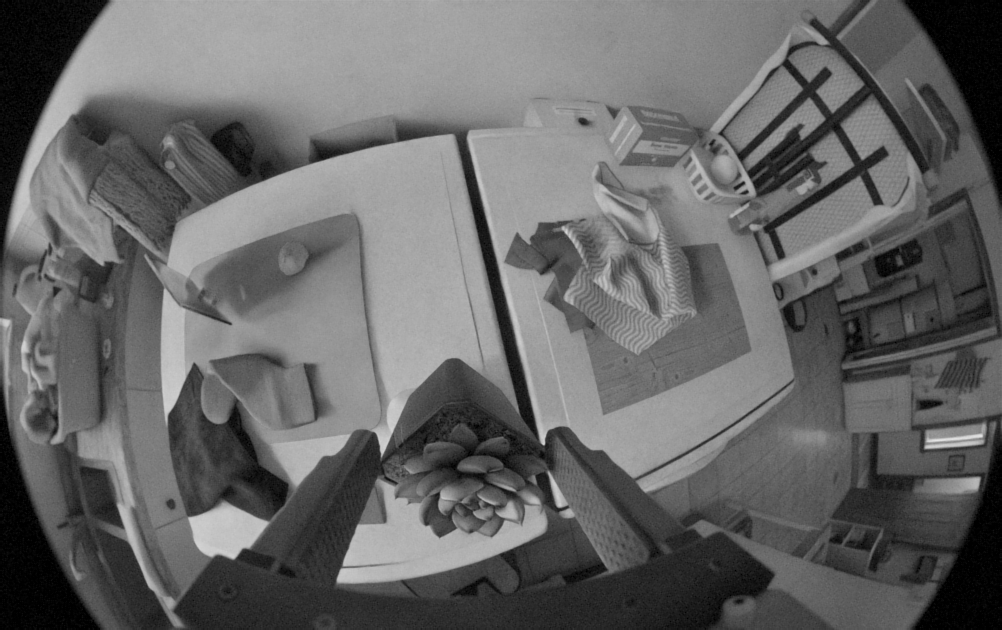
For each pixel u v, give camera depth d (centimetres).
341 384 37.6
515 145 51.8
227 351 35.0
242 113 35.1
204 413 30.8
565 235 45.9
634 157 52.2
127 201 22.6
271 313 37.7
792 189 37.7
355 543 32.9
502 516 13.8
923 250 95.6
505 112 61.6
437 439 14.1
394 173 46.1
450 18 34.3
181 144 26.5
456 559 34.7
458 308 42.8
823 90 26.2
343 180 44.5
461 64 45.4
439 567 34.0
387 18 30.8
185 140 27.0
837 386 181.7
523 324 44.4
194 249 37.1
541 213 48.9
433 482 11.6
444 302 42.7
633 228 50.8
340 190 44.1
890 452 152.6
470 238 45.5
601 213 50.9
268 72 30.4
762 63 41.2
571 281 45.8
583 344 45.0
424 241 44.2
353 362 38.5
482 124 64.2
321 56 33.0
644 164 55.2
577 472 10.7
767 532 138.2
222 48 20.2
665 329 46.1
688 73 50.4
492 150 50.7
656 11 33.9
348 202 43.8
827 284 95.3
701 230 54.7
